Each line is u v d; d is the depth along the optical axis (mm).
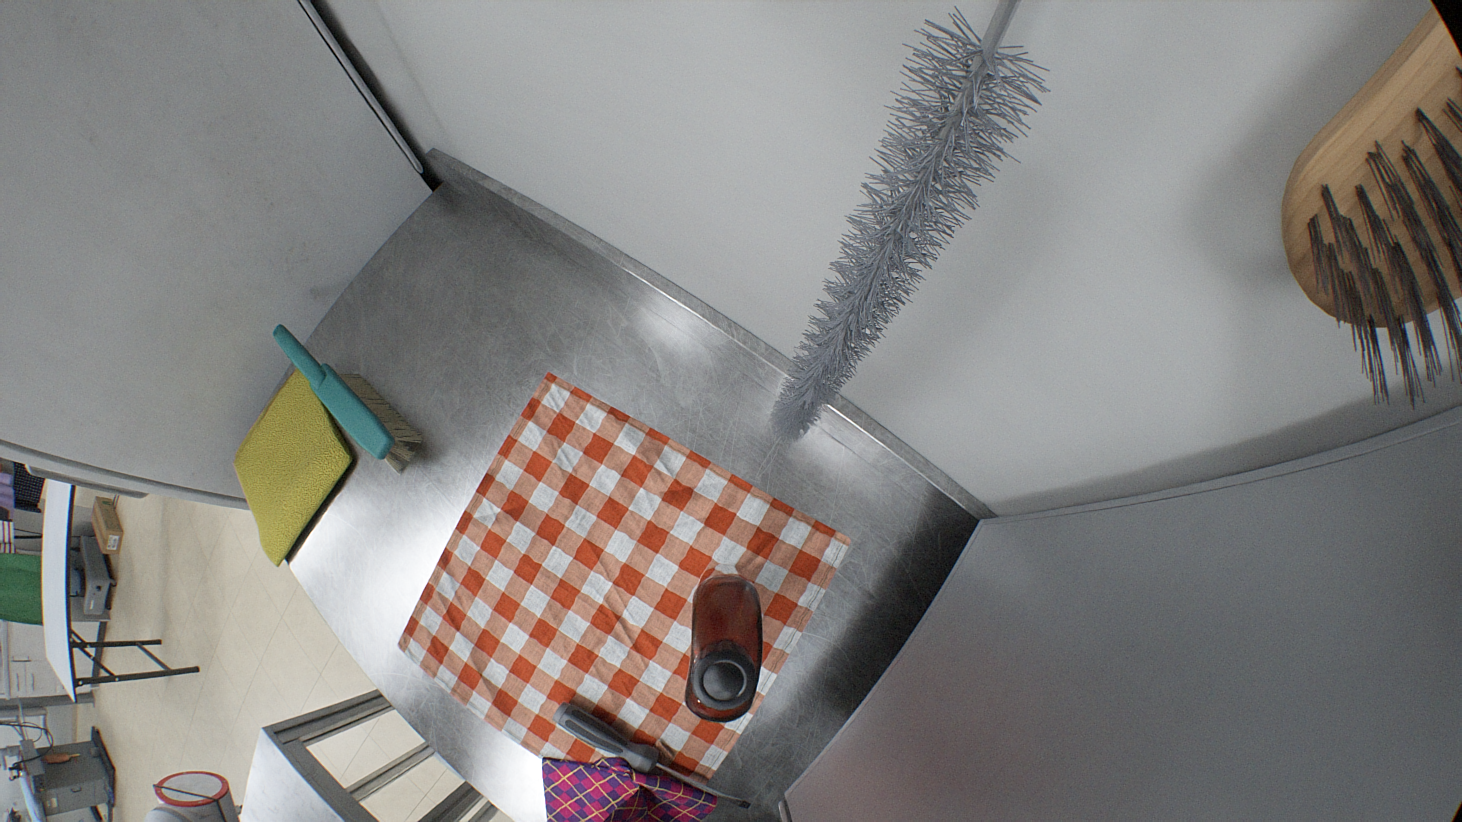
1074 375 179
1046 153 110
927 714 228
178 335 329
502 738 377
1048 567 216
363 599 413
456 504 437
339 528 434
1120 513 179
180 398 365
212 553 1317
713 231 302
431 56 285
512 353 475
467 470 445
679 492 432
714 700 194
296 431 455
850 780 240
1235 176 60
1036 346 186
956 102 89
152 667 1155
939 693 233
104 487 292
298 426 457
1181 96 59
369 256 557
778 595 405
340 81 343
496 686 390
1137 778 80
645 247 392
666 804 350
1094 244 122
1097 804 87
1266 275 69
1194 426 134
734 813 353
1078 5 62
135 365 282
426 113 406
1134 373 147
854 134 162
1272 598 68
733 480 433
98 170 140
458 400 465
